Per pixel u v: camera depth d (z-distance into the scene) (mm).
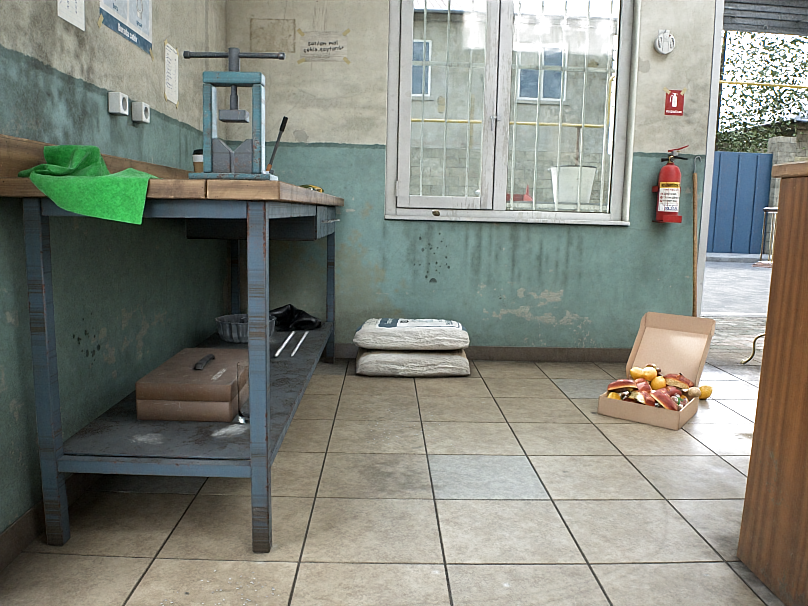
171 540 1498
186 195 1281
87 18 1689
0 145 1272
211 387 1681
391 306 3396
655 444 2214
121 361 1995
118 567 1372
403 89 3314
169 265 2434
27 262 1345
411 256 3358
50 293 1383
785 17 3541
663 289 3407
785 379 1305
